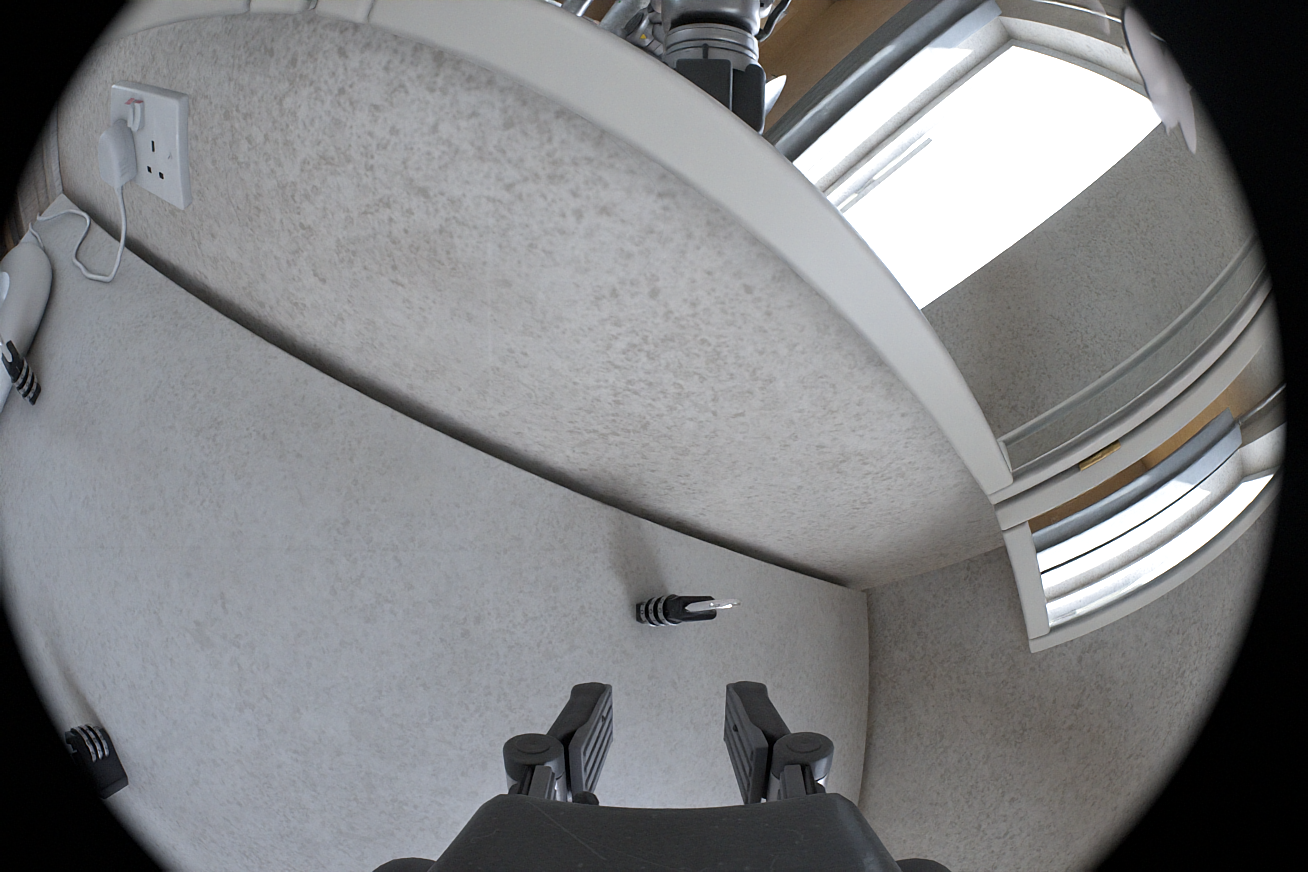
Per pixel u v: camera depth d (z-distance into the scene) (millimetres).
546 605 247
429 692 178
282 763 101
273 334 226
